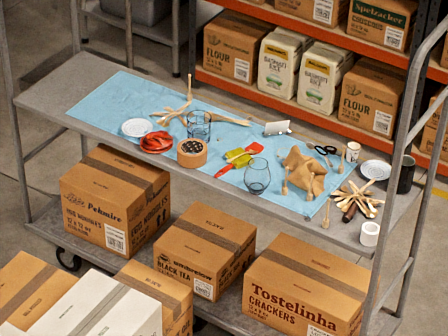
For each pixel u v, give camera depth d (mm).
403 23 3970
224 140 3152
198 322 3552
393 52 4069
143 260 3591
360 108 4371
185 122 3206
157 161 3063
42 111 3257
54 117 3235
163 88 3374
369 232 2756
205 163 3055
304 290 3199
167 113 3227
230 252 3401
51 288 3174
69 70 3453
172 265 3433
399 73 4348
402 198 2952
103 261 3588
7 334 2692
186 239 3443
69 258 3794
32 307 3106
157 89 3368
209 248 3411
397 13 3957
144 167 3579
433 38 2325
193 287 3444
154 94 3345
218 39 4617
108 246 3602
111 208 3449
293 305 3204
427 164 4312
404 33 3997
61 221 3745
